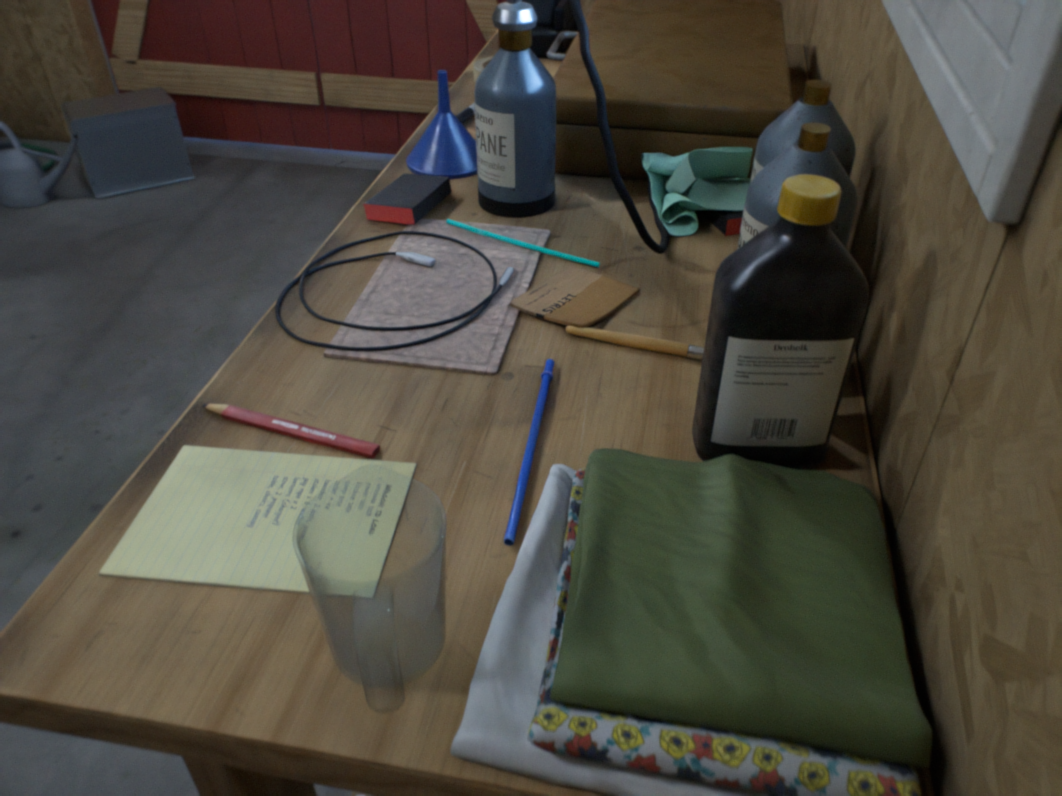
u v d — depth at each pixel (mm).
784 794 465
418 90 3282
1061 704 368
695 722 492
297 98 3396
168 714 533
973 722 458
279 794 739
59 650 569
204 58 3390
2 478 2000
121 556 630
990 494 471
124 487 690
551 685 522
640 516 631
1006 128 465
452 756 511
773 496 648
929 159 675
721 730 496
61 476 2006
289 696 542
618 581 583
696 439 712
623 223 1061
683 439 739
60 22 3277
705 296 925
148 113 3113
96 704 538
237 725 527
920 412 617
